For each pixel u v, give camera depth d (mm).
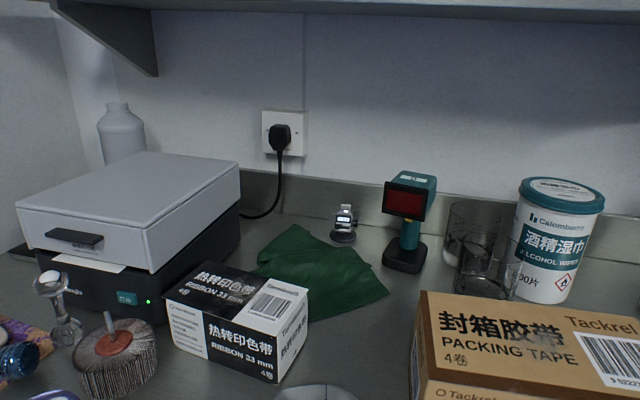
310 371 428
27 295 525
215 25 702
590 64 586
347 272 596
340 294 555
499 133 658
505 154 669
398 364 442
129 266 478
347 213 699
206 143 804
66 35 734
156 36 737
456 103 655
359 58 665
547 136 641
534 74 610
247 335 392
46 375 406
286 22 670
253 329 385
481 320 365
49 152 733
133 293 460
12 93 650
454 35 615
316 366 434
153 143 836
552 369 312
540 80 611
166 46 740
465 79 637
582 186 549
